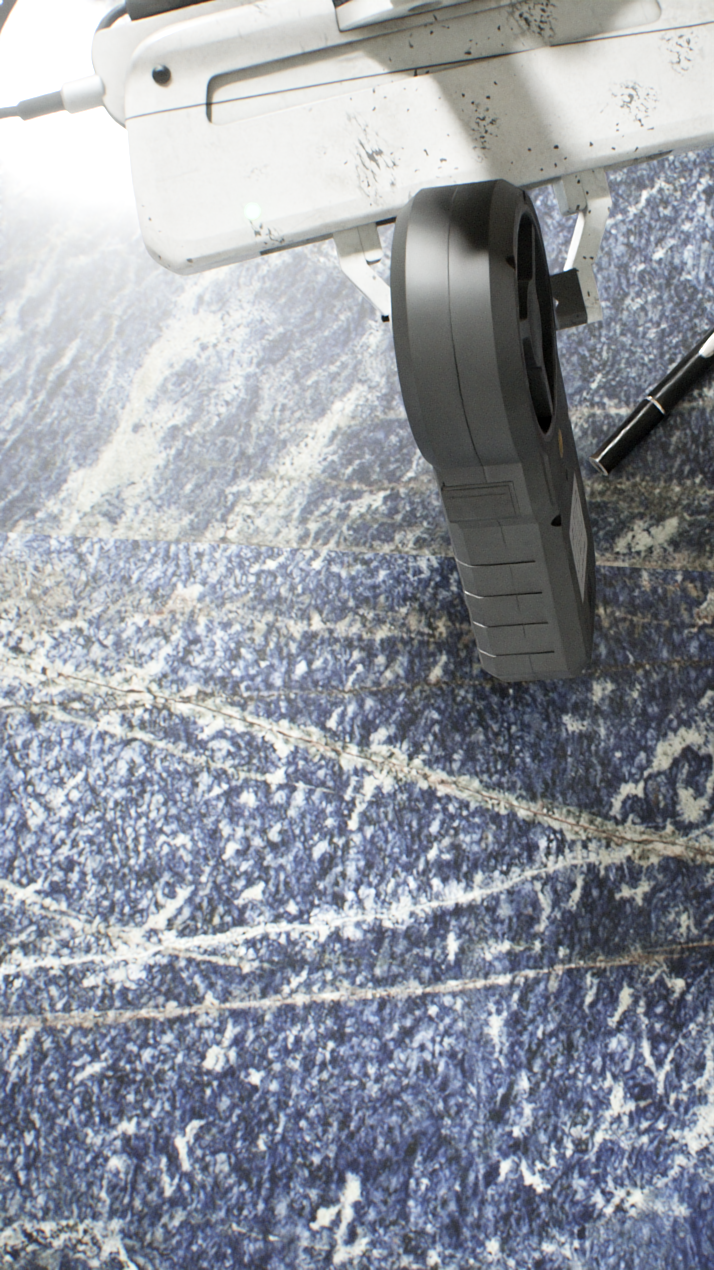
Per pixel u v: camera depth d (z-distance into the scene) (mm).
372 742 813
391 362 843
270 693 816
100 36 507
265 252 538
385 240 853
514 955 797
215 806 806
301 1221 776
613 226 856
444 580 826
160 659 817
